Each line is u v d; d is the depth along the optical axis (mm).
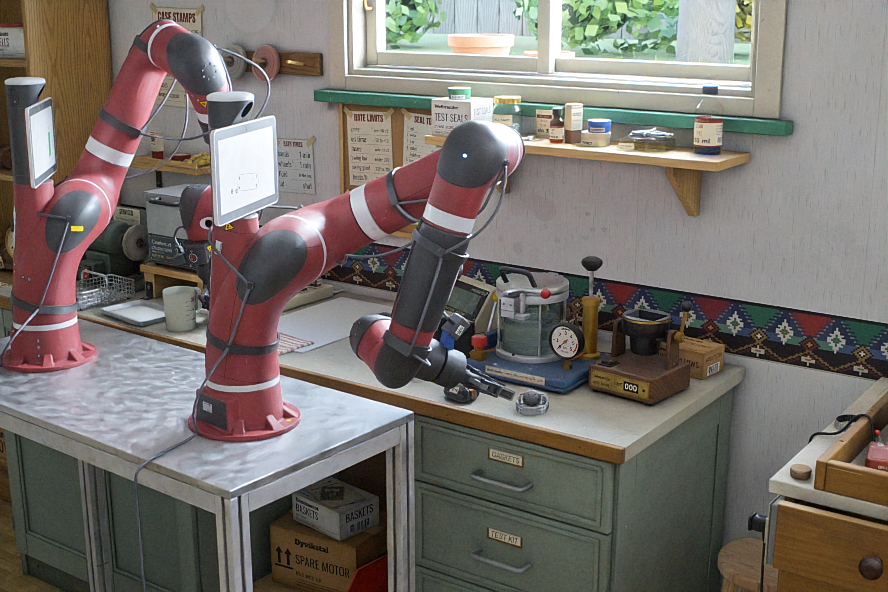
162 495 3048
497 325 2637
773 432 2656
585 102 2746
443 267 2019
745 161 2532
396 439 2254
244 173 2091
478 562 2458
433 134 2822
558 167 2838
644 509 2364
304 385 2430
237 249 2106
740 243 2609
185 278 3141
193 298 2927
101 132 2646
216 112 2049
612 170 2756
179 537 3026
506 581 2425
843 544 1880
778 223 2549
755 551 2575
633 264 2775
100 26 3627
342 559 3062
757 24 2488
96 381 2453
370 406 2310
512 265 2974
